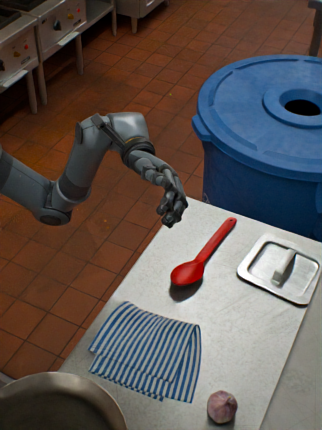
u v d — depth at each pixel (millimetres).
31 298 2362
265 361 1134
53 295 2376
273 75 2016
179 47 3943
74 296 2374
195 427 1033
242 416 1050
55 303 2347
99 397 824
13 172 1246
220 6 4431
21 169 1266
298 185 1696
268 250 1349
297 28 4181
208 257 1331
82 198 1283
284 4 4477
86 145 1082
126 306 1196
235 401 1035
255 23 4229
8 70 2917
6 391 826
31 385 837
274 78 2002
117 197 2820
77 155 1128
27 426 884
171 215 948
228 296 1250
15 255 2533
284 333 1182
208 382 1099
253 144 1709
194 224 1409
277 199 1755
